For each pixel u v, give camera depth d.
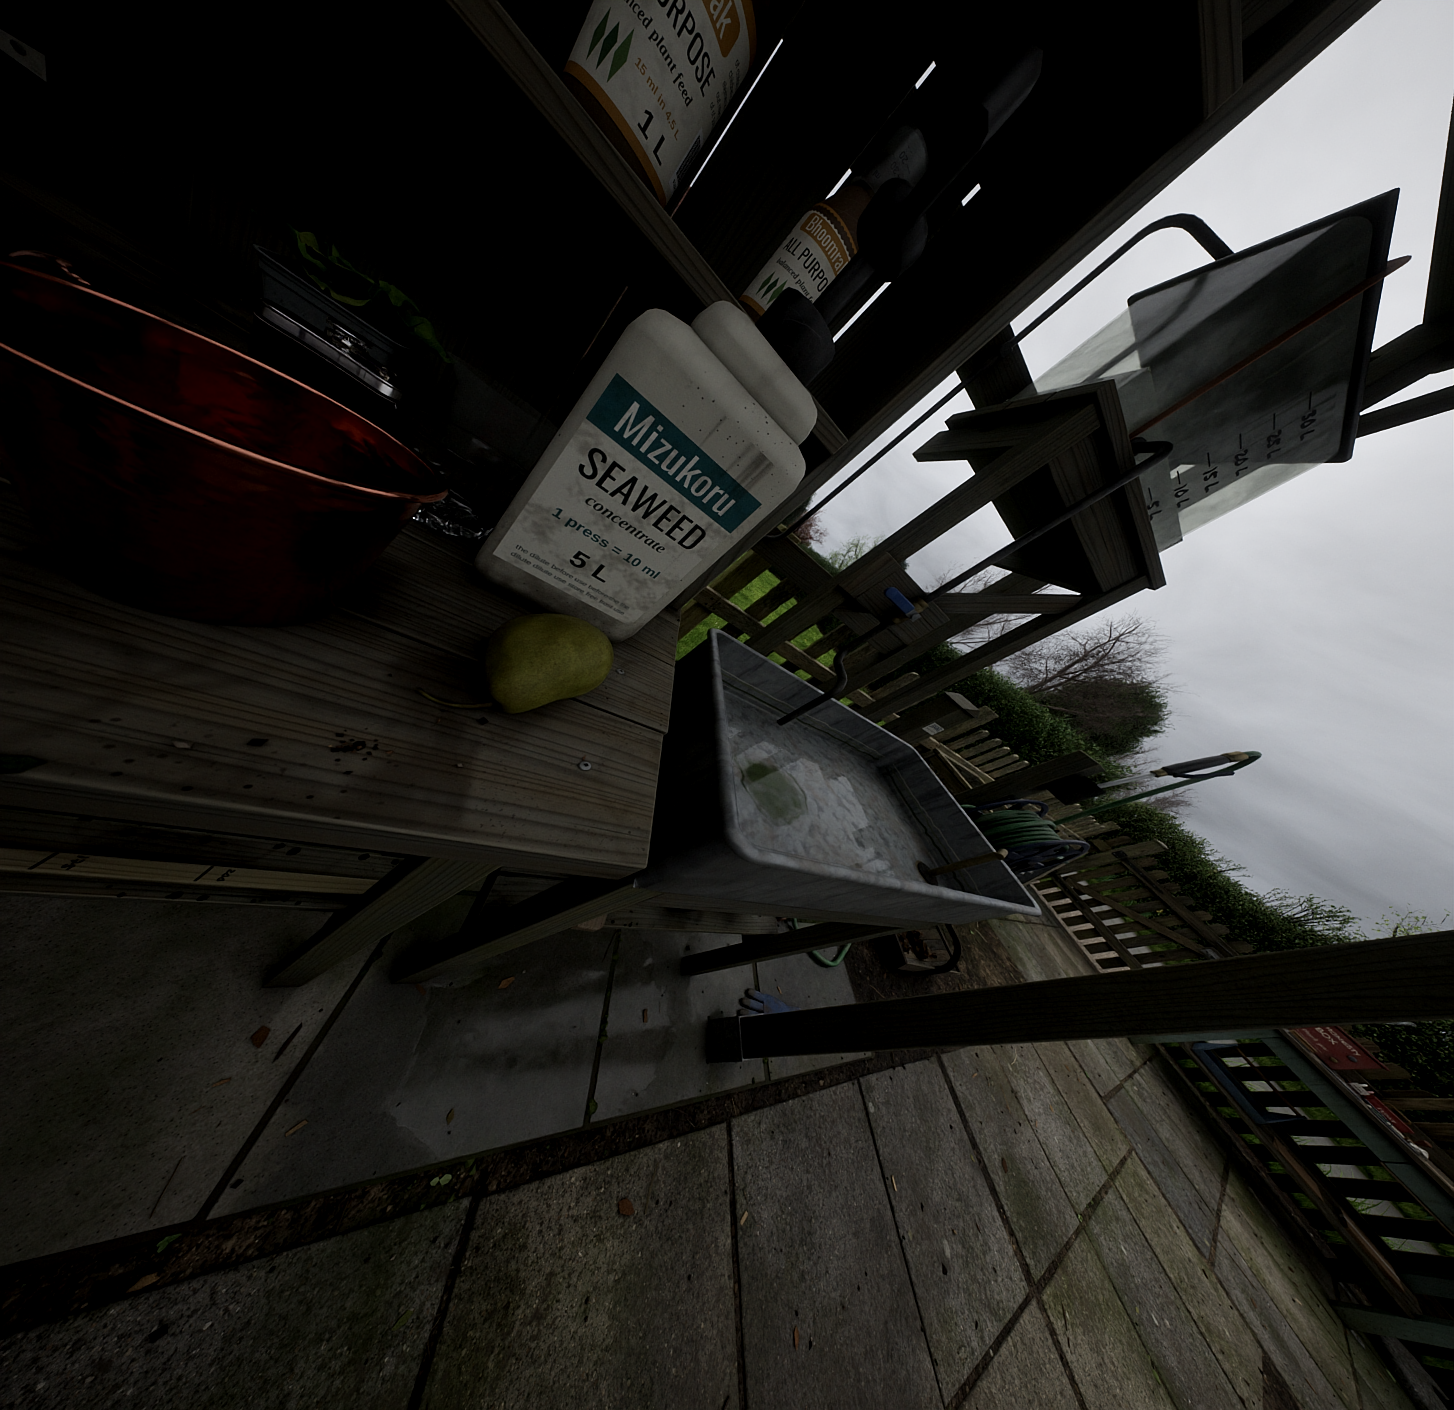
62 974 0.442
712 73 0.256
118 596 0.125
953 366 0.337
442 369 0.429
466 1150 0.528
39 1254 0.343
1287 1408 1.090
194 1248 0.386
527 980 0.708
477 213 0.351
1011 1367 0.744
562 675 0.194
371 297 0.302
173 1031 0.458
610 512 0.227
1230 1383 1.033
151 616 0.130
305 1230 0.426
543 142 0.250
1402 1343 1.758
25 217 0.247
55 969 0.441
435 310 0.395
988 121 0.103
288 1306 0.392
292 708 0.137
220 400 0.131
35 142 0.306
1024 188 0.341
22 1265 0.338
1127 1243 1.162
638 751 0.242
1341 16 0.227
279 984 0.510
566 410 0.467
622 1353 0.491
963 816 0.731
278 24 0.280
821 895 0.371
